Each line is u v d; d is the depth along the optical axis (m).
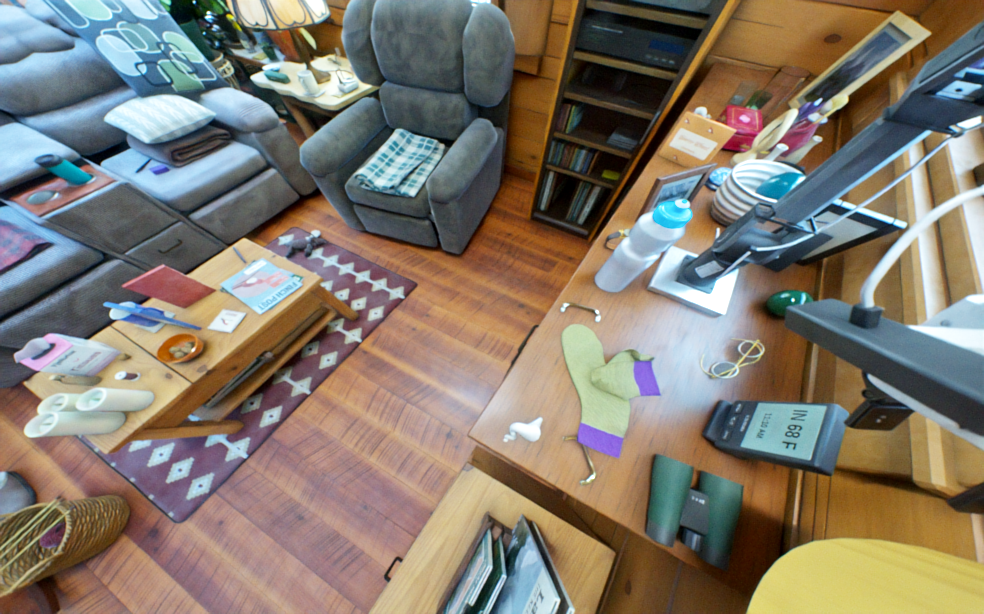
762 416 0.397
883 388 0.214
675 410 0.463
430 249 1.781
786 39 1.018
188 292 1.008
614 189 1.404
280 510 1.110
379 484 1.159
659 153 0.805
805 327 0.206
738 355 0.512
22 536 0.904
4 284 1.082
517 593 0.449
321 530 1.082
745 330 0.538
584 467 0.420
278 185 1.704
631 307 0.558
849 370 0.423
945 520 0.277
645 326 0.538
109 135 1.396
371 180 1.304
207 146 1.440
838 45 0.977
